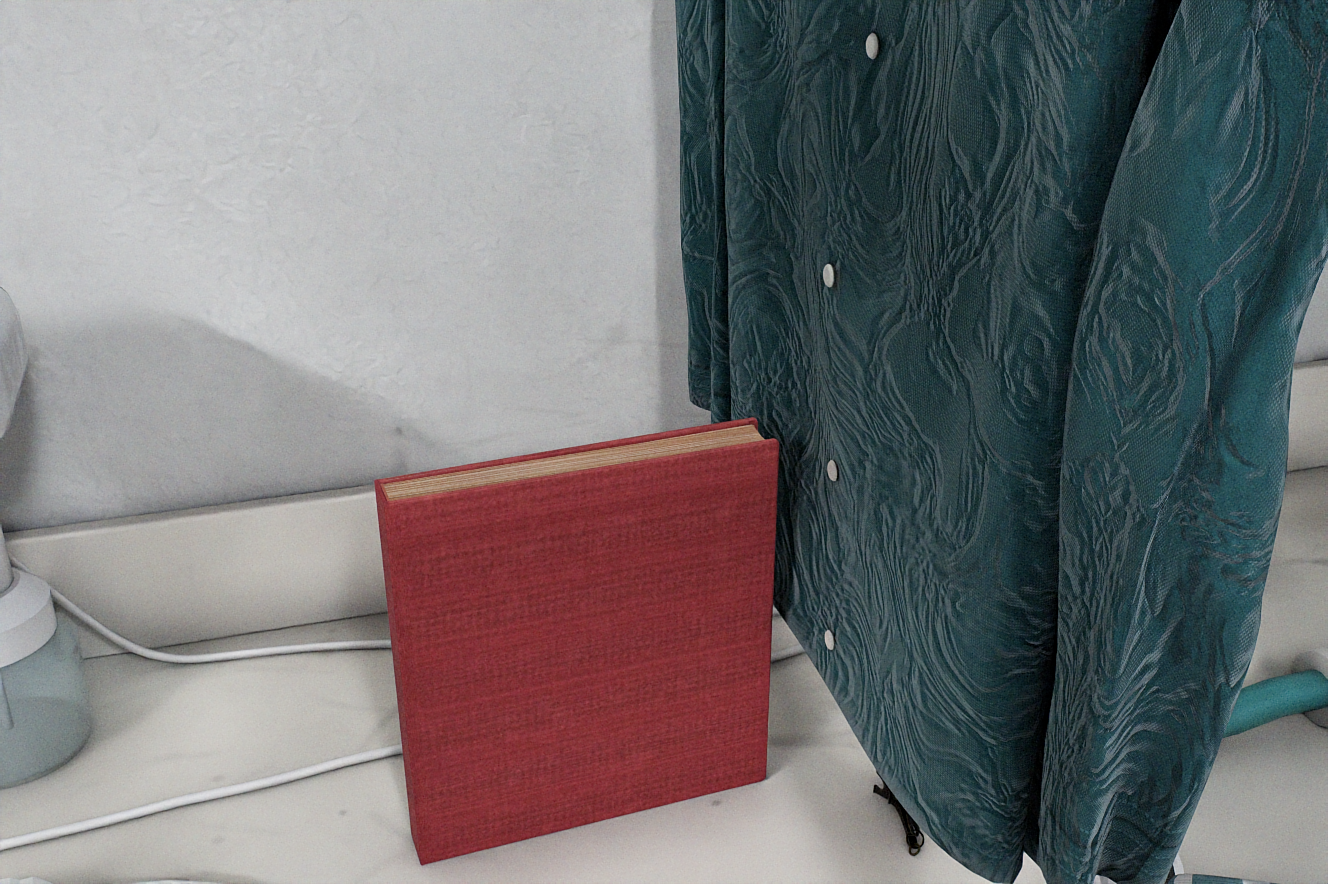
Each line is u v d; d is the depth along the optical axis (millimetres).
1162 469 368
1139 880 447
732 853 695
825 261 582
